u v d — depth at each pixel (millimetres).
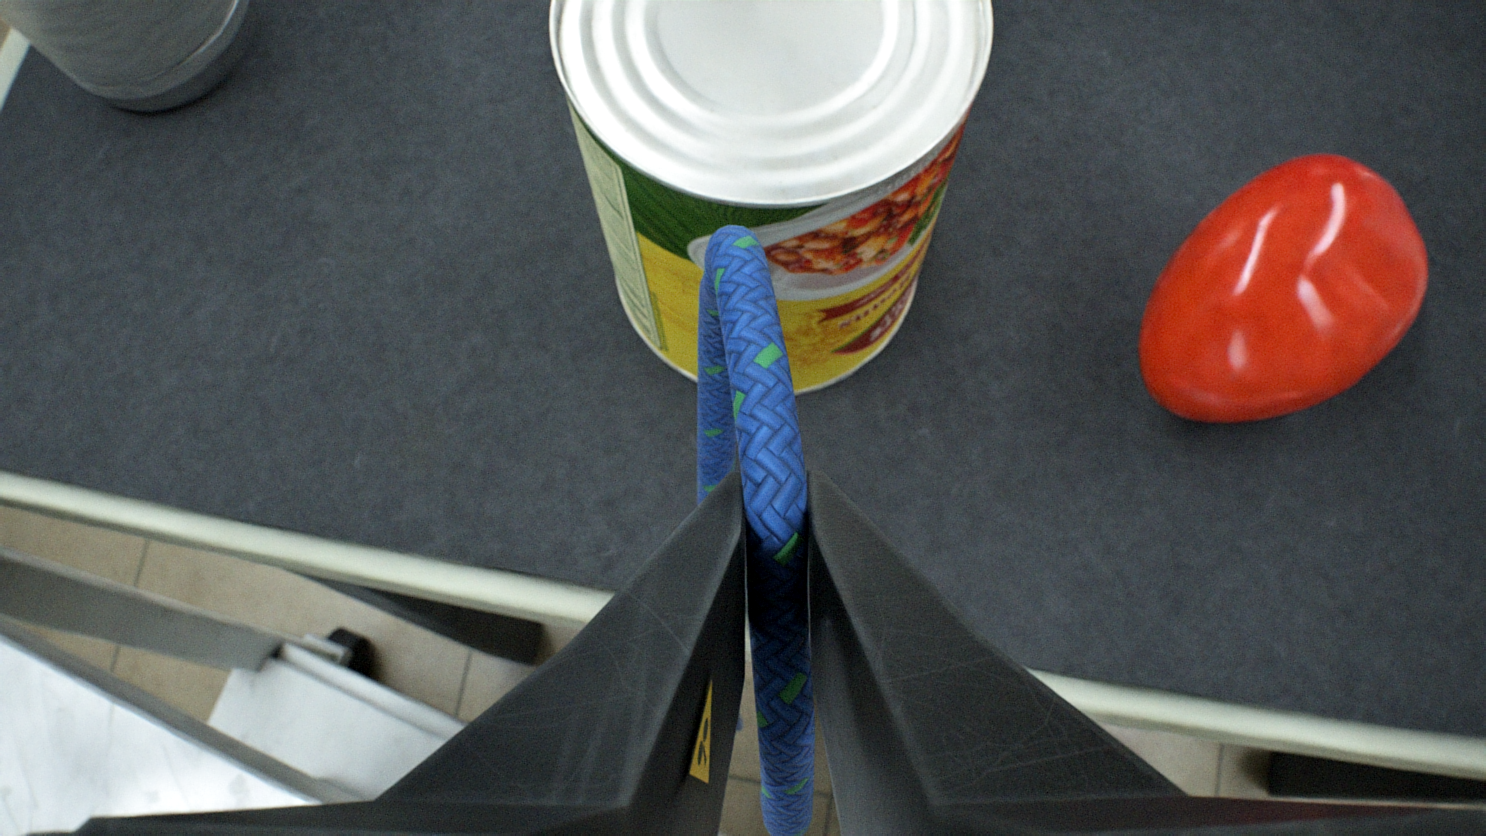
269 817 57
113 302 295
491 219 298
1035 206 295
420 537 276
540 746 78
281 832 52
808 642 124
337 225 299
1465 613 265
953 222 295
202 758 290
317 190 302
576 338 289
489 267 295
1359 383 282
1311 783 874
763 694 123
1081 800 71
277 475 281
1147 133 298
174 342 291
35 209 303
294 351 290
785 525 114
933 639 91
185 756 291
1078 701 265
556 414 284
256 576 1036
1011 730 79
